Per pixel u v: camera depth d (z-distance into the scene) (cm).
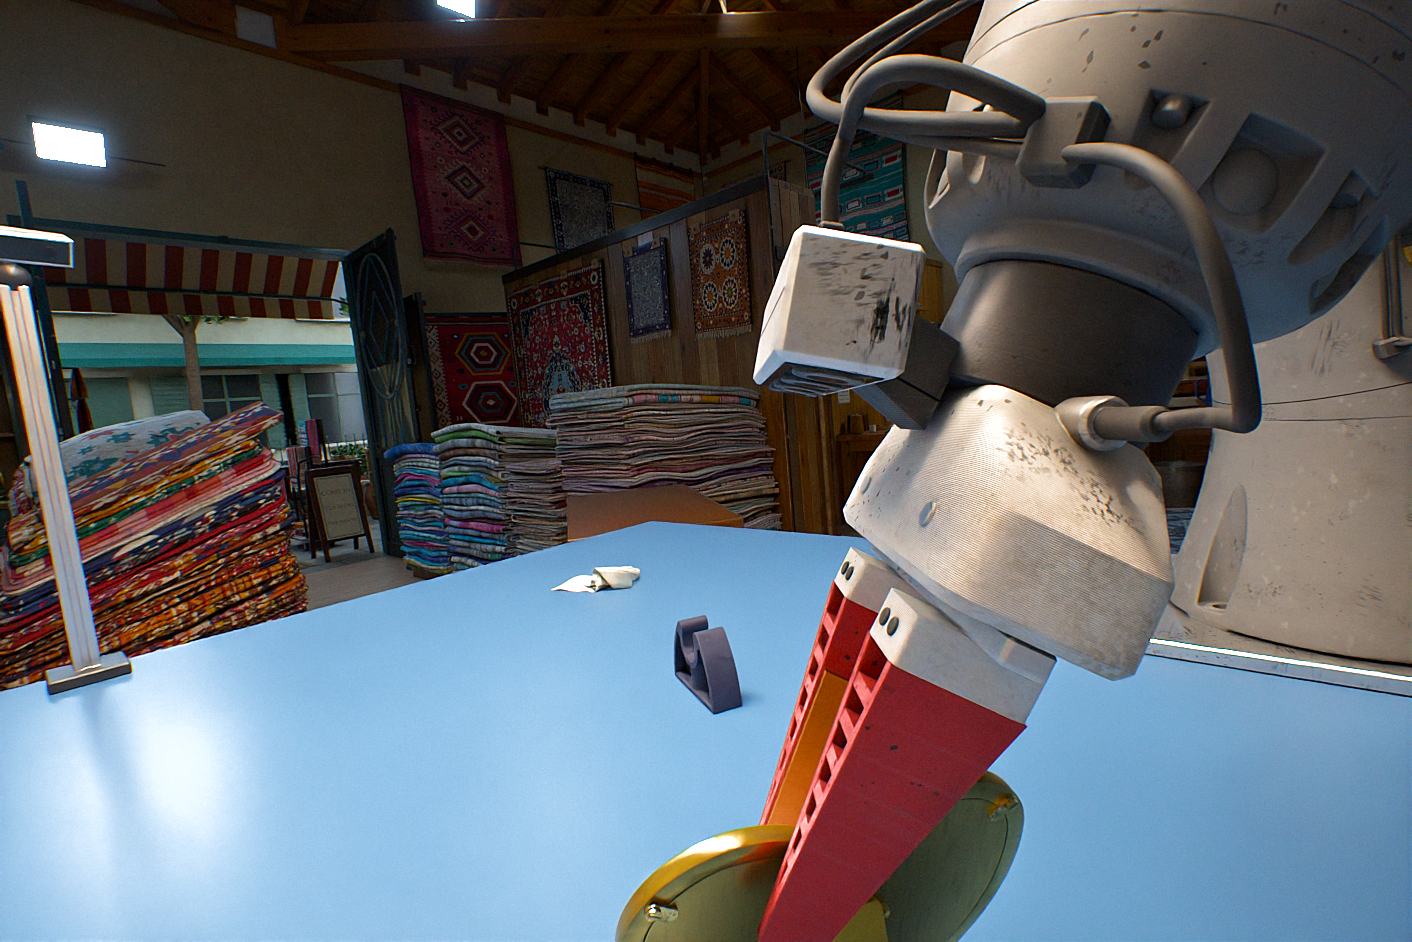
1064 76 12.7
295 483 654.8
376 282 507.1
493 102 634.7
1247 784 33.3
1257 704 40.9
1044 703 43.4
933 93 645.4
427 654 63.5
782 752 19.6
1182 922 25.5
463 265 612.7
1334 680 42.2
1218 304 9.1
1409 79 11.1
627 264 422.0
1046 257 14.2
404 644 67.1
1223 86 11.4
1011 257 14.9
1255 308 13.8
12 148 399.1
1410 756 34.4
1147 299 13.6
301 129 513.7
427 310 587.8
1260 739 37.1
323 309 644.1
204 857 35.0
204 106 468.4
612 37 530.4
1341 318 43.3
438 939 27.9
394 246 477.3
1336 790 32.3
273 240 500.0
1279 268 12.4
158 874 33.9
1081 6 12.6
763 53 670.9
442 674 58.0
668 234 395.6
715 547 99.4
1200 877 27.6
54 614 163.6
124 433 273.1
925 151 658.4
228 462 196.2
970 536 11.8
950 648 13.4
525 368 517.8
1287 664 43.7
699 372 393.8
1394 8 10.8
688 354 397.9
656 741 42.9
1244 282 13.1
